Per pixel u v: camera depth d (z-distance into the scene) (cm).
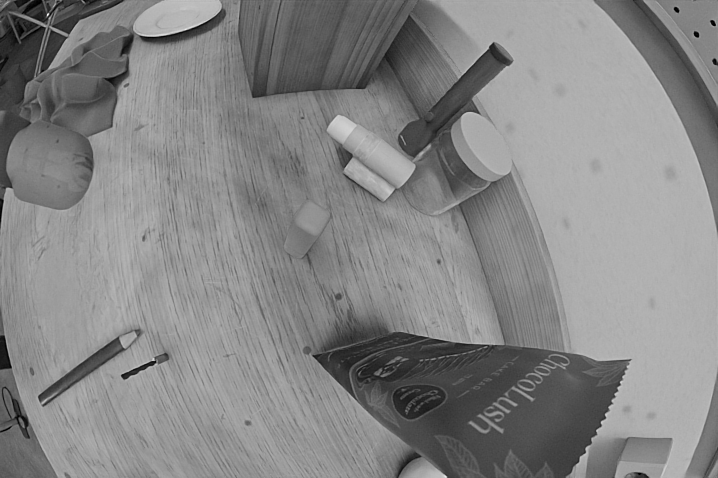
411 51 29.8
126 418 10.7
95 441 7.8
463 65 26.6
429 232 27.8
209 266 18.1
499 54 15.8
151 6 20.4
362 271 23.3
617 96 12.6
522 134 23.2
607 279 17.5
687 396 6.8
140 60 18.6
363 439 18.5
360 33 20.7
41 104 8.3
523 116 22.3
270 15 14.9
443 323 25.2
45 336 8.4
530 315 24.1
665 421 8.3
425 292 25.4
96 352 10.9
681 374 8.4
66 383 8.0
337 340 20.6
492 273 28.4
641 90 10.3
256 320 18.5
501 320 28.1
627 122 12.7
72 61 12.0
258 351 17.8
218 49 23.6
